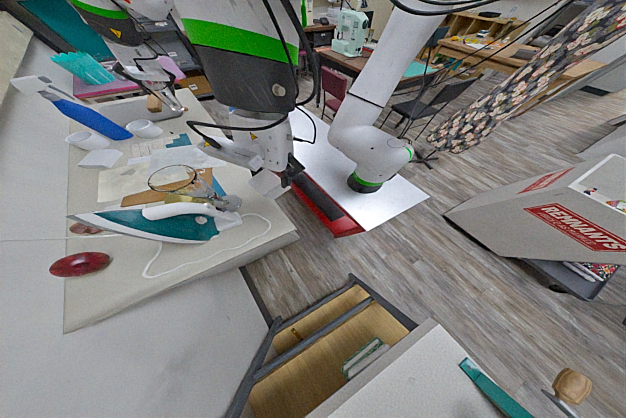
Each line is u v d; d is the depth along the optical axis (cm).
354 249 123.3
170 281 36.1
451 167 173.2
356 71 144.5
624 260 68.2
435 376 31.2
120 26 35.0
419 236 130.1
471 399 29.7
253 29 10.6
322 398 51.4
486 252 124.1
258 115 18.9
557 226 78.9
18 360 25.9
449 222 137.4
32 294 31.2
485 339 95.9
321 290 108.0
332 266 116.3
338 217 112.1
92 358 32.2
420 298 106.6
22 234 35.3
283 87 14.9
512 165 176.8
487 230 110.3
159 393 36.8
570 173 81.1
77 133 56.0
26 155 46.1
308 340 60.4
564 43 70.3
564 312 104.0
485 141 198.8
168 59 107.3
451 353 33.1
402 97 255.3
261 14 10.2
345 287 95.4
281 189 33.4
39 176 45.3
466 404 29.4
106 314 32.8
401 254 122.0
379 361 33.8
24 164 44.2
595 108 248.9
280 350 78.5
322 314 86.6
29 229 36.7
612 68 234.5
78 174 51.8
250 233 42.3
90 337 33.7
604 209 63.9
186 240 33.2
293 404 50.6
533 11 218.5
